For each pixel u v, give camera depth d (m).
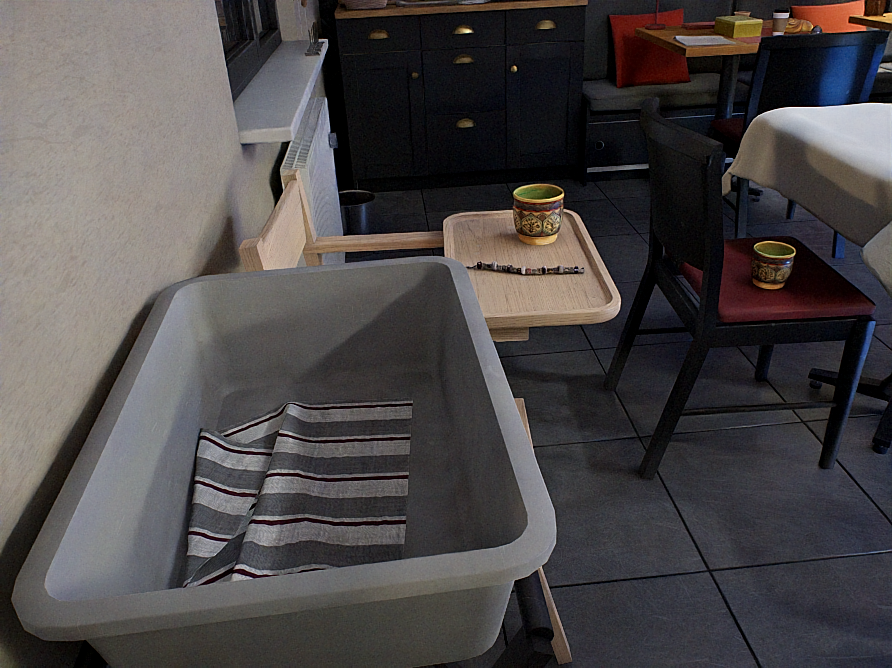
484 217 1.425
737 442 1.940
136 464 0.661
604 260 3.003
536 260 1.238
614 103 3.636
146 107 0.942
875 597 1.488
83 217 0.725
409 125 3.695
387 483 0.767
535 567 0.491
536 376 2.262
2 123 0.587
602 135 3.735
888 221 1.490
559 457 1.917
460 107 3.668
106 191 0.788
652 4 3.795
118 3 0.872
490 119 3.710
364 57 3.512
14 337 0.579
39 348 0.617
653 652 1.399
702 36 3.175
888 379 1.996
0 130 0.583
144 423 0.698
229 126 1.425
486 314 1.056
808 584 1.523
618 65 3.777
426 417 0.869
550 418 2.069
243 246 1.031
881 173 1.479
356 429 0.852
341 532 0.706
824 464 1.826
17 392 0.576
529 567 0.486
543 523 0.513
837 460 1.862
